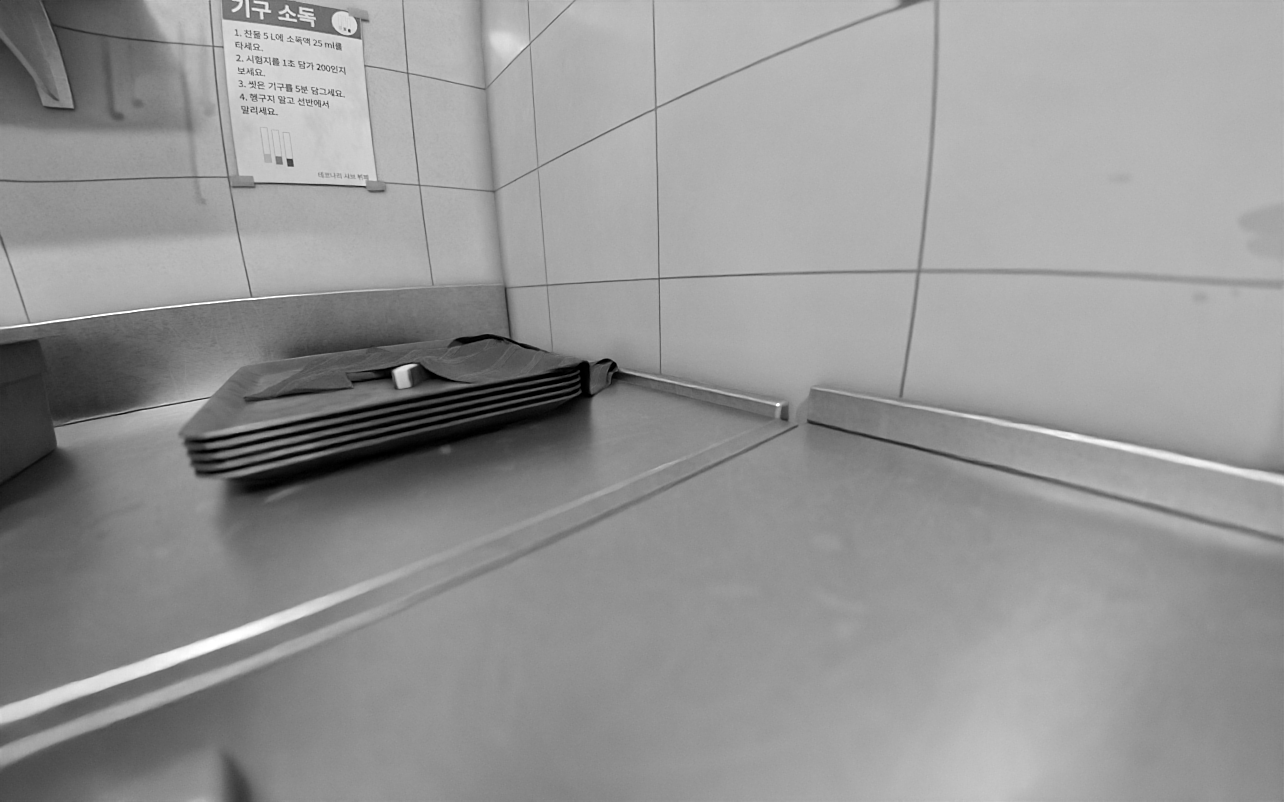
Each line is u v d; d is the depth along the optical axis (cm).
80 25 38.1
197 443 24.6
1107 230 21.0
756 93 36.3
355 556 20.2
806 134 33.9
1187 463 19.0
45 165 39.3
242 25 49.3
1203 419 19.0
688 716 12.1
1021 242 24.8
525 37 61.8
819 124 32.9
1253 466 17.3
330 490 27.4
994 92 23.5
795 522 22.4
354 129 63.4
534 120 65.1
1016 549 18.7
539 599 17.3
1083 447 23.2
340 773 10.1
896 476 27.2
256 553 20.2
